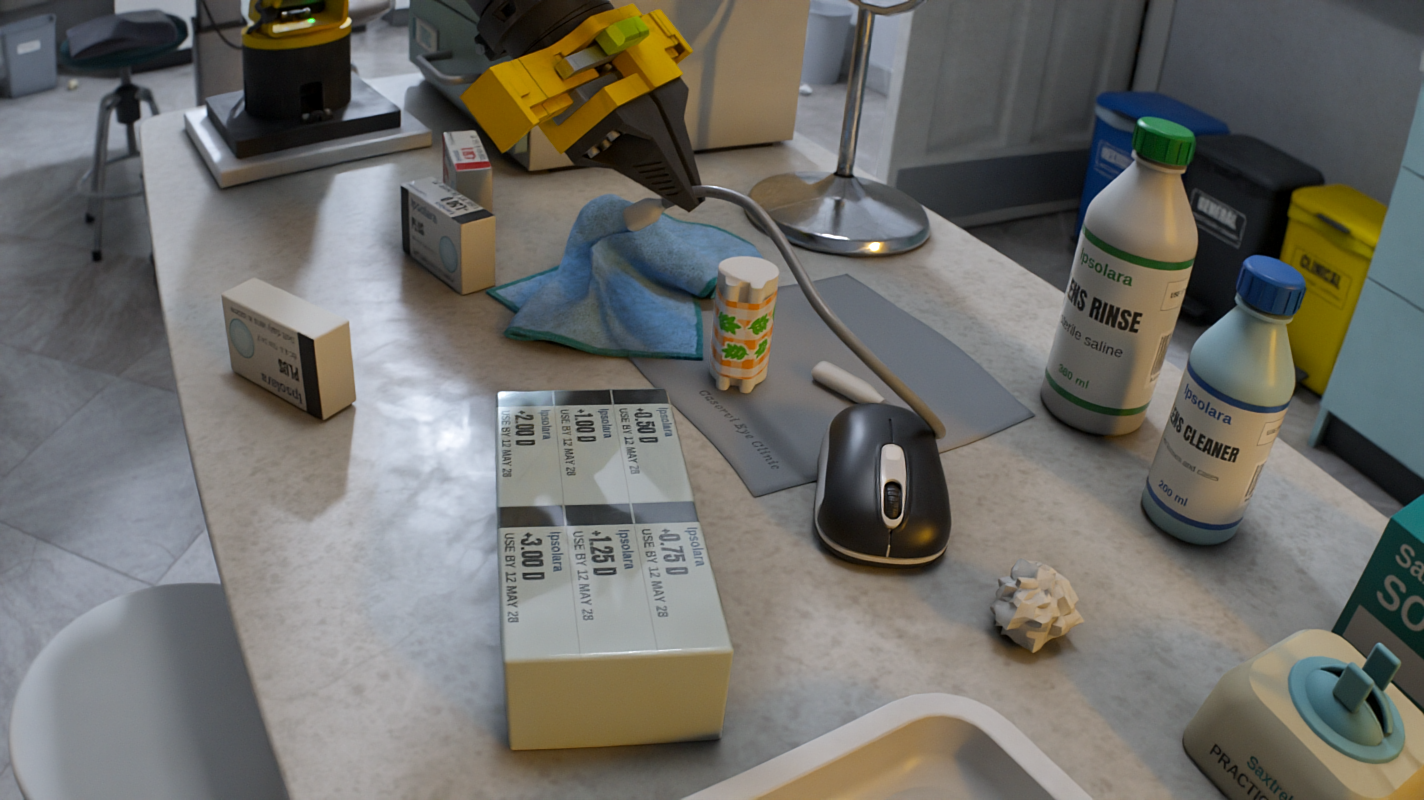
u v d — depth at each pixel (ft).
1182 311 8.295
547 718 1.133
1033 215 9.684
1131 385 1.764
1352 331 6.164
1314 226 6.932
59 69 12.035
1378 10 6.948
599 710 1.139
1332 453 6.652
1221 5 8.309
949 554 1.528
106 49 6.460
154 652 2.448
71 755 2.108
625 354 1.899
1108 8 8.818
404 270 2.115
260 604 1.294
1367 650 1.353
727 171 2.734
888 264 2.346
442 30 2.864
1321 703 1.098
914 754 1.168
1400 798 1.001
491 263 2.055
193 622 2.559
